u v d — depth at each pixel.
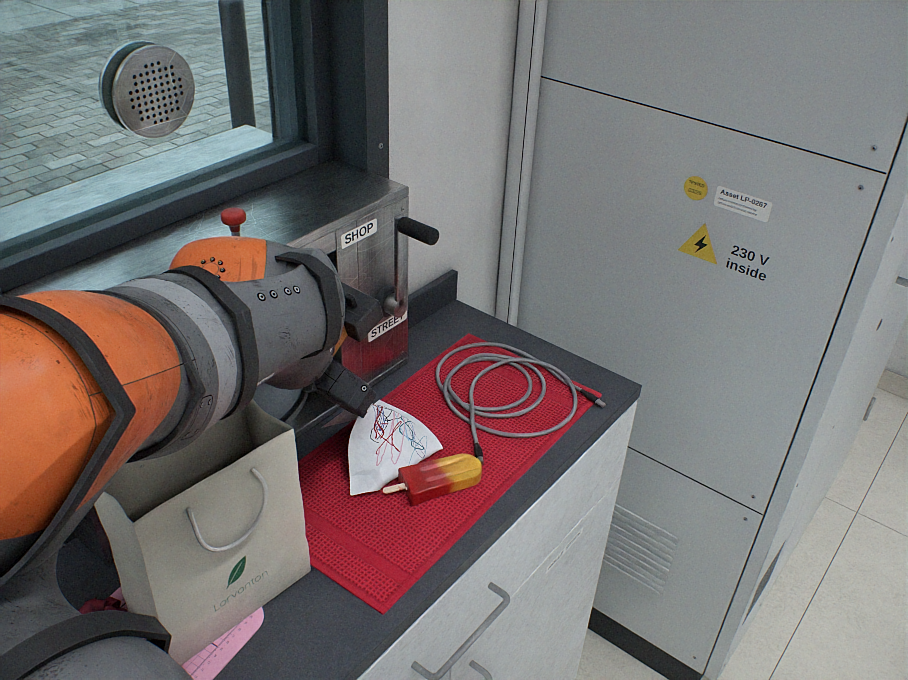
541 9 1.313
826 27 1.077
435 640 1.042
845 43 1.071
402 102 1.198
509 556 1.138
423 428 1.195
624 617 1.883
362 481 1.095
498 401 1.268
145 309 0.543
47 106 4.812
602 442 1.270
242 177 1.105
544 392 1.281
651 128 1.306
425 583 0.984
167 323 0.551
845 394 1.532
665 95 1.266
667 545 1.693
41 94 4.981
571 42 1.328
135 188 1.124
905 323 2.710
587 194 1.439
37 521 0.408
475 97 1.336
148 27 6.288
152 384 0.468
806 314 1.277
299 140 1.208
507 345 1.382
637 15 1.237
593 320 1.556
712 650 1.761
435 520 1.063
